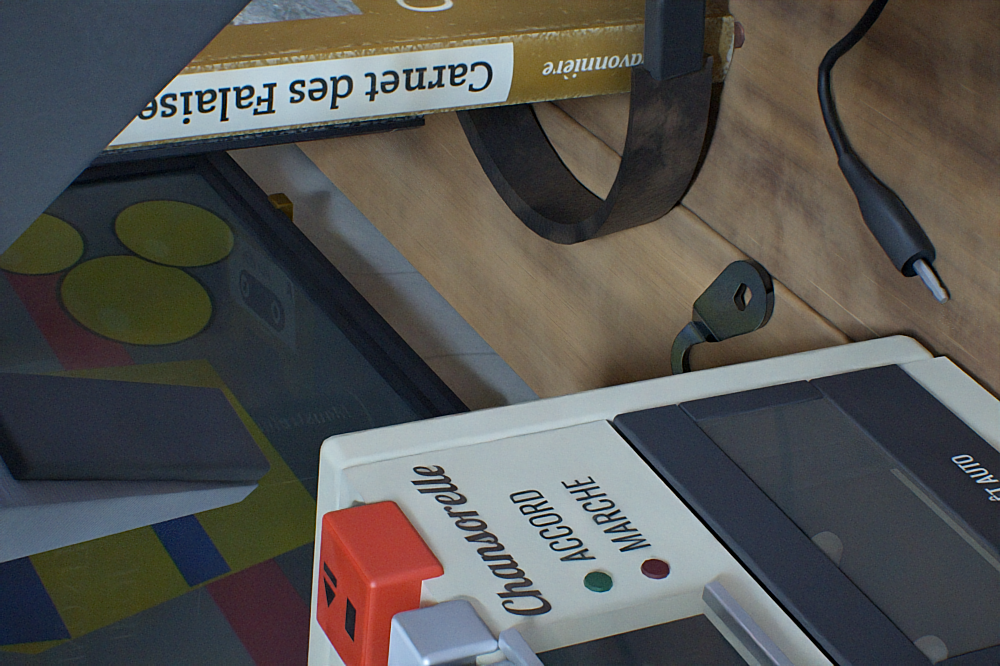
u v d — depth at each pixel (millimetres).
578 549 447
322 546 448
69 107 57
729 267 626
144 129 541
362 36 568
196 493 159
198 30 58
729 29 612
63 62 55
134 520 155
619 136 686
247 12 575
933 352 551
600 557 445
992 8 508
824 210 587
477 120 727
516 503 460
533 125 731
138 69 58
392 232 872
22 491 139
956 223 534
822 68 567
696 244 652
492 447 478
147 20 56
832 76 573
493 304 793
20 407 142
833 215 583
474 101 585
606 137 694
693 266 656
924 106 538
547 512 458
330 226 921
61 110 57
